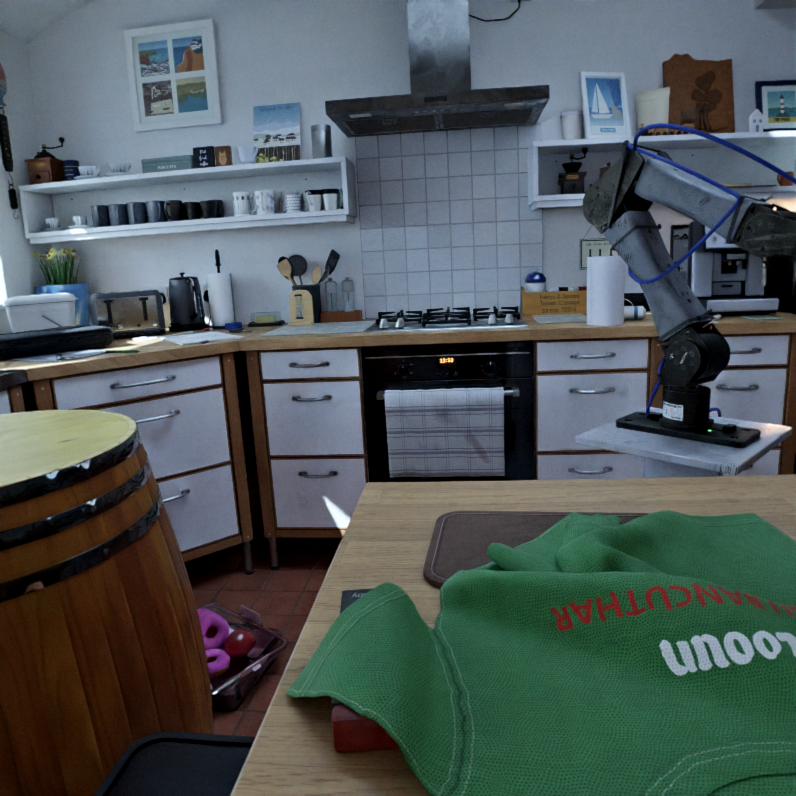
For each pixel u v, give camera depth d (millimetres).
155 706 870
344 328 2344
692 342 823
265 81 2602
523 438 2166
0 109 2501
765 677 313
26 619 734
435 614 419
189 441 2133
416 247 2679
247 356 2203
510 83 2508
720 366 838
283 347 2170
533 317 2429
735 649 327
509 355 2110
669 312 850
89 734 779
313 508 2304
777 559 456
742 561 458
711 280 2276
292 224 2719
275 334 2261
